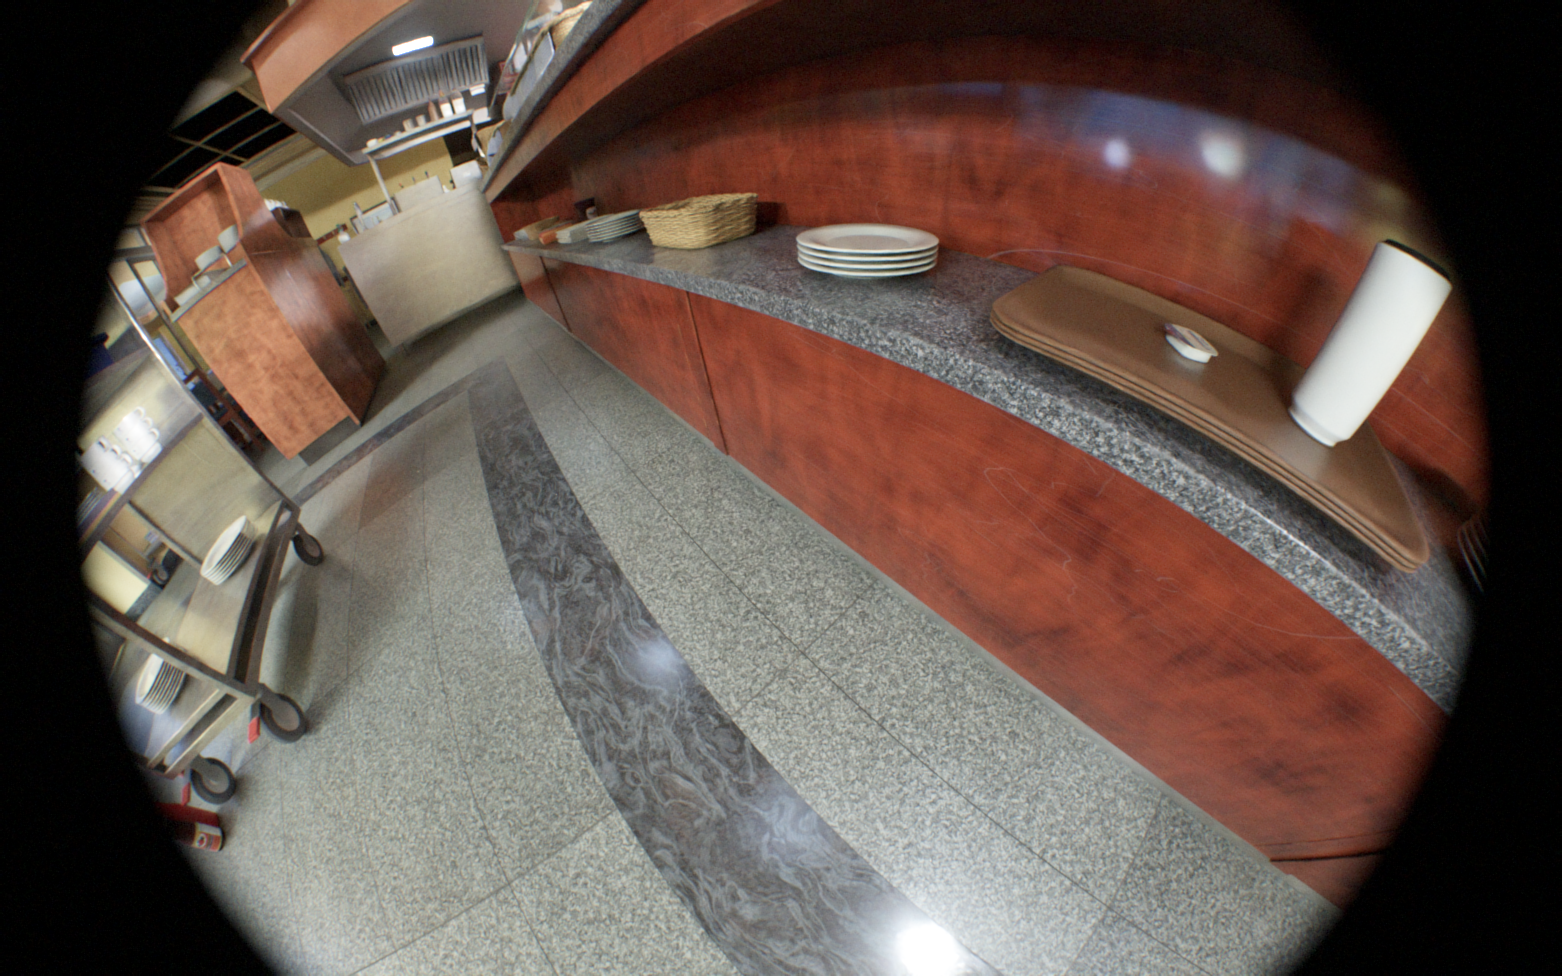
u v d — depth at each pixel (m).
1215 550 0.191
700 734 0.491
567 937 0.278
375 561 0.756
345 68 0.968
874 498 0.518
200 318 0.555
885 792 0.415
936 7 0.211
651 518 0.789
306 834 0.272
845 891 0.331
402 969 0.176
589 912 0.308
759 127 0.585
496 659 0.576
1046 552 0.333
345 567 0.745
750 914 0.317
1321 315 0.171
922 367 0.303
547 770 0.446
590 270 0.895
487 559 0.742
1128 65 0.190
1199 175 0.209
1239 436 0.148
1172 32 0.124
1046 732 0.430
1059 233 0.370
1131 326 0.280
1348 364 0.113
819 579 0.658
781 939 0.293
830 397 0.468
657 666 0.568
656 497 0.830
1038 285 0.317
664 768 0.456
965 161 0.397
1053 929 0.245
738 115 0.595
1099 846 0.302
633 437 0.993
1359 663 0.098
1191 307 0.291
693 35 0.252
